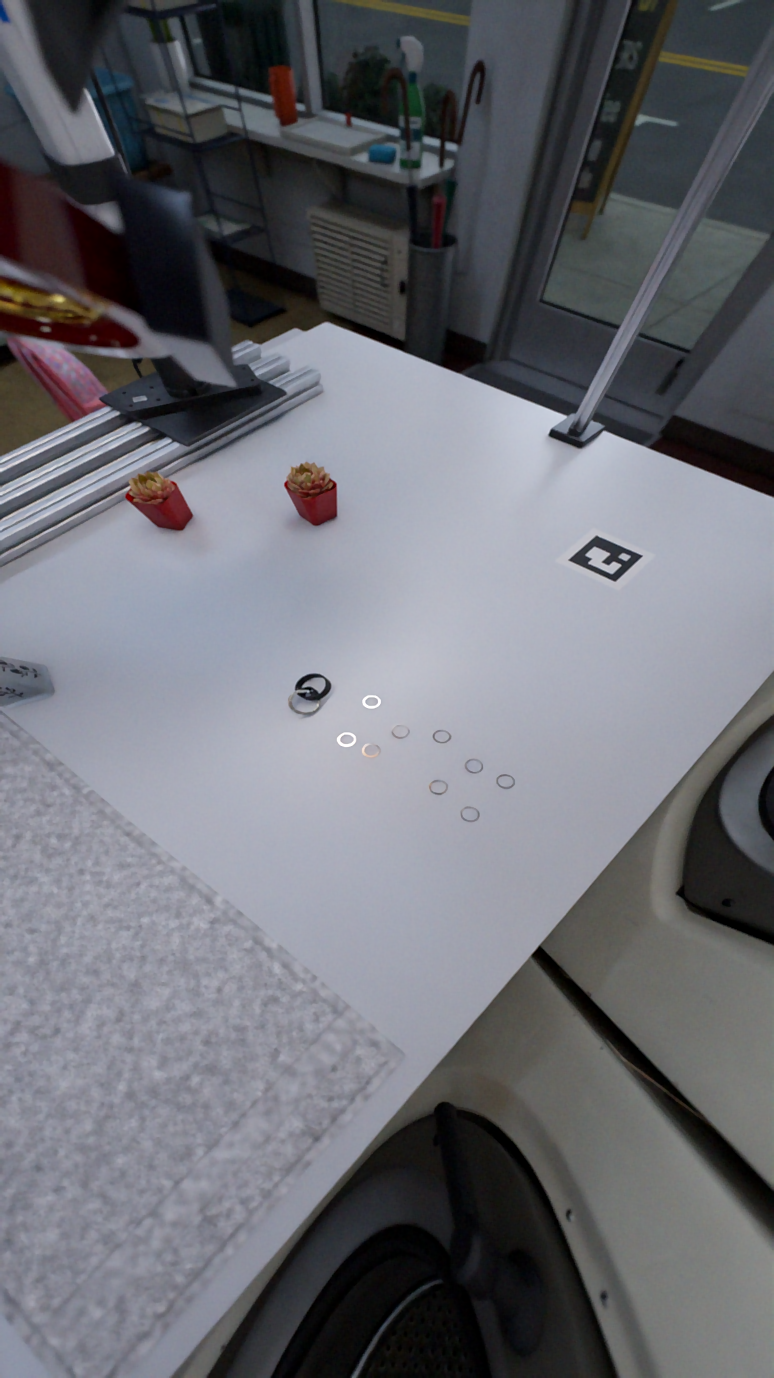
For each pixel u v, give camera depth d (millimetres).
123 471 472
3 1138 270
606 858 338
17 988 302
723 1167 244
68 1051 288
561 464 515
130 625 427
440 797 358
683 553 460
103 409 514
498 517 481
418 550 463
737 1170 256
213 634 422
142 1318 240
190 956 309
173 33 1692
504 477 506
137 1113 275
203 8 1338
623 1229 227
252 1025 293
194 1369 360
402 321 1945
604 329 1715
